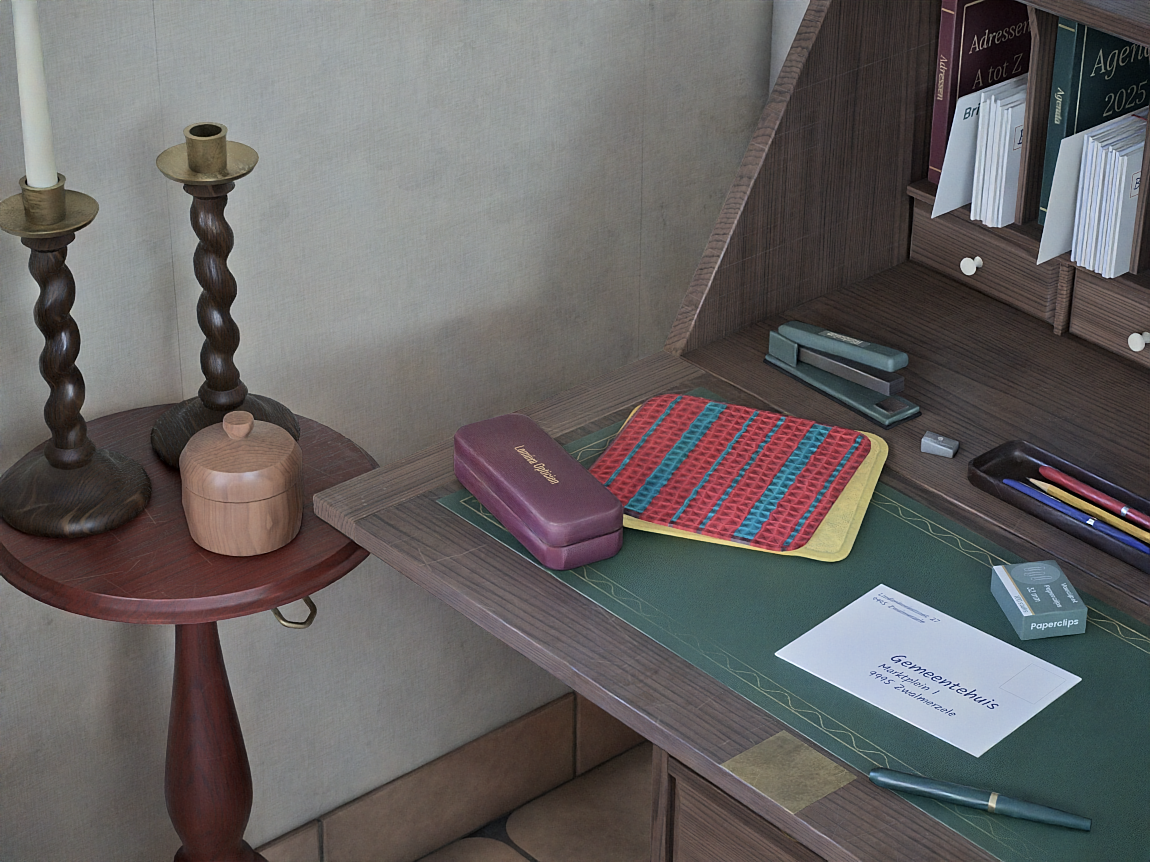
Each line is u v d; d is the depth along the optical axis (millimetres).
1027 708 1696
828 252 2184
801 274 2172
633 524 1874
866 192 2187
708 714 1692
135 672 2380
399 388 2463
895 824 1596
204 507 1981
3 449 2187
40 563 1995
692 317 2107
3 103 2060
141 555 2006
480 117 2400
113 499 2044
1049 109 2106
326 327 2373
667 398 2028
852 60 2111
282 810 2577
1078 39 2064
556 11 2412
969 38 2165
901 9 2127
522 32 2394
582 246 2553
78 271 2169
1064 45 2072
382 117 2322
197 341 2280
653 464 1941
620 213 2570
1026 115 2108
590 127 2498
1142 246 2065
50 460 2041
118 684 2372
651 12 2493
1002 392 2059
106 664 2353
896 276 2232
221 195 2032
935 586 1821
